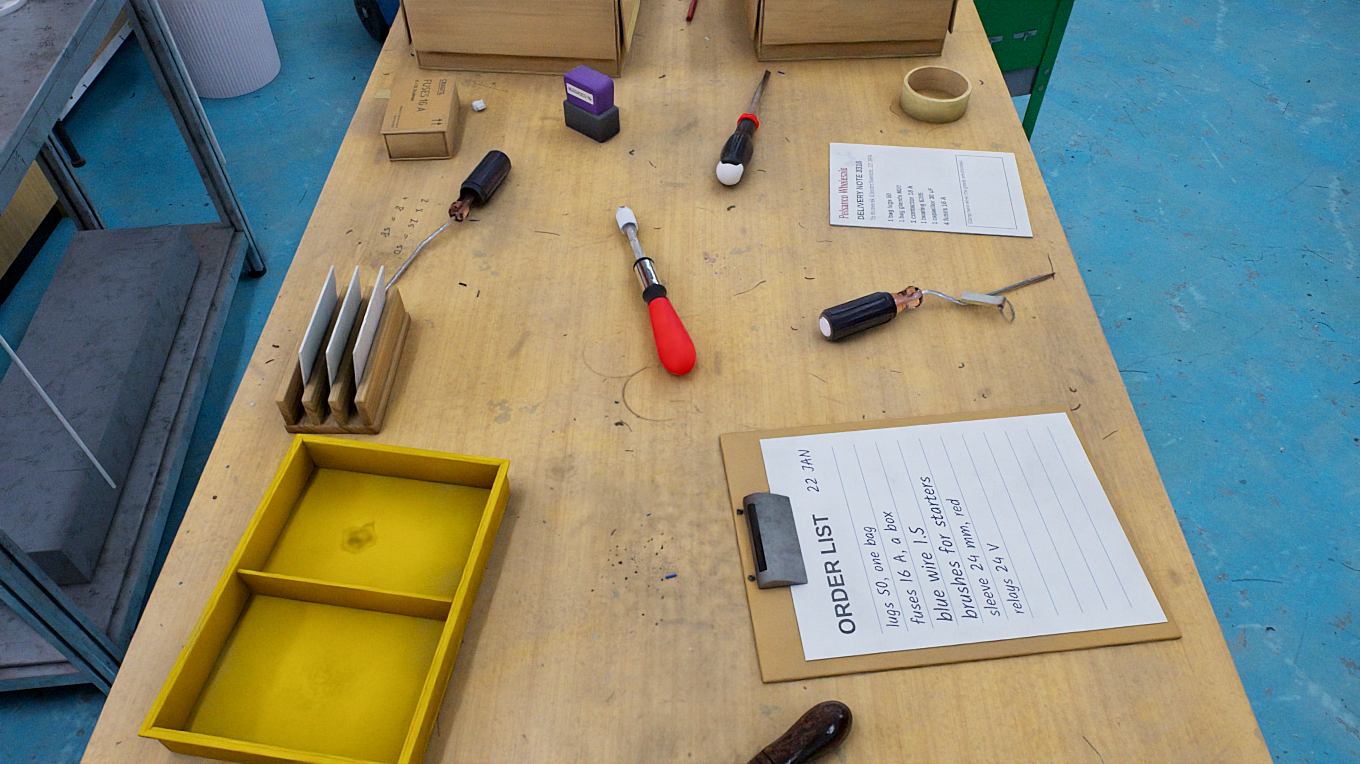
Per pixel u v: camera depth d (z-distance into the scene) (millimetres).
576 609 712
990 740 647
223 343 2053
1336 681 1550
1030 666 682
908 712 660
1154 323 2094
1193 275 2198
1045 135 2567
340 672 675
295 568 730
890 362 878
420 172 1070
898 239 993
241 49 2615
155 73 1799
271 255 2242
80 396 1624
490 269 962
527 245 987
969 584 720
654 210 1025
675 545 749
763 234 999
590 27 1145
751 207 1028
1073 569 729
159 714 620
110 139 2553
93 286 1806
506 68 1203
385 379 846
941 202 1031
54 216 2304
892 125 1131
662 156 1090
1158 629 697
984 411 834
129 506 1596
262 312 2116
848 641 689
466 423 830
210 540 751
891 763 637
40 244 2255
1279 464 1840
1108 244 2270
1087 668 681
